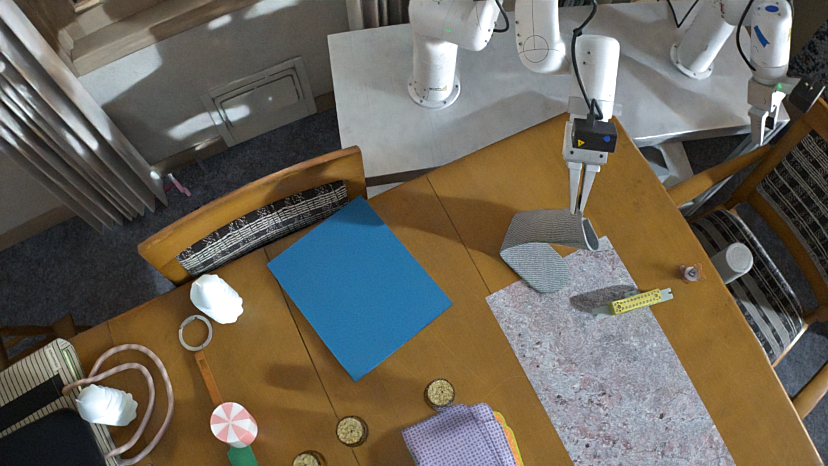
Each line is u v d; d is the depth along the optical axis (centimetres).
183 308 112.5
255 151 209.3
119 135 166.4
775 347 137.8
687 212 194.2
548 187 122.3
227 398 106.2
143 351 108.3
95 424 99.4
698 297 113.5
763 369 107.9
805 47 176.0
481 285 114.5
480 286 114.4
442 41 116.8
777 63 93.7
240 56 171.6
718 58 141.9
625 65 140.2
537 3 86.6
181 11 144.1
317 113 215.1
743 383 106.9
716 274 115.3
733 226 149.9
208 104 183.1
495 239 118.0
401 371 108.5
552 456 102.6
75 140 150.4
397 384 107.6
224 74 175.4
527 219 116.6
